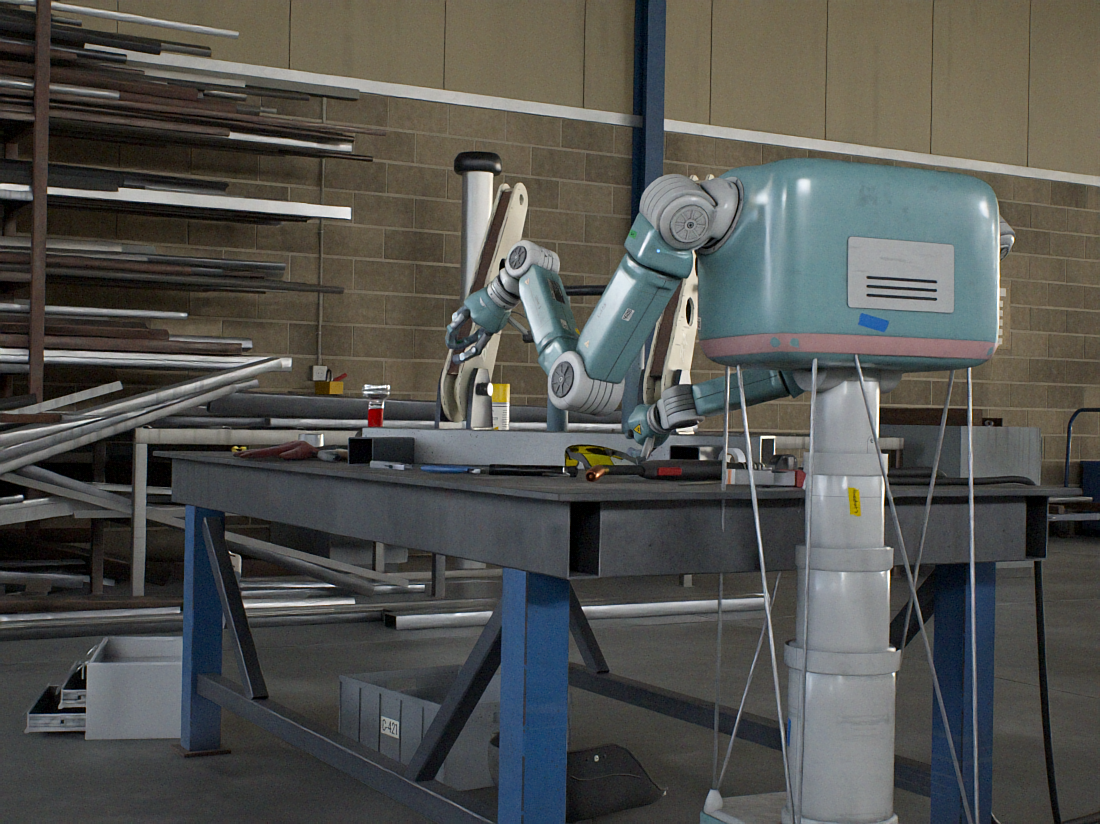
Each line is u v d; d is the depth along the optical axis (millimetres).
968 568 2841
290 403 7042
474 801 2638
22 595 6569
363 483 2944
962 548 2670
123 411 6742
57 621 5889
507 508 2447
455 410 3407
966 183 2319
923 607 2956
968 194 2314
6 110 7293
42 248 7346
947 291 2289
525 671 2390
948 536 2654
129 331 7617
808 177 2198
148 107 7641
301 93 8232
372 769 2918
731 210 2248
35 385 7333
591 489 2364
